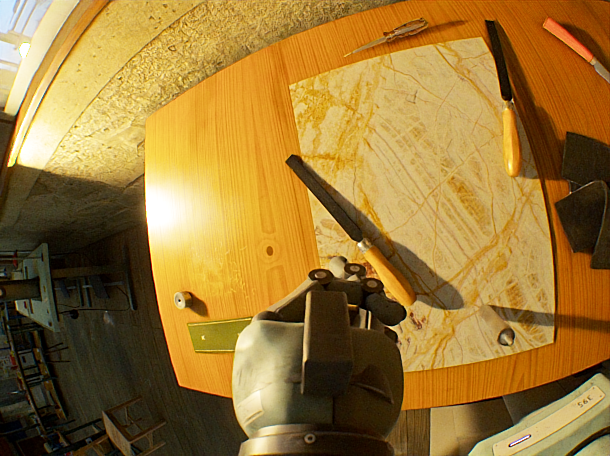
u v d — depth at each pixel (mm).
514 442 216
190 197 461
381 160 332
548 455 160
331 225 357
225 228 428
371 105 337
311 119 370
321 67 367
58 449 1401
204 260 446
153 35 325
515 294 262
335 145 356
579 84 209
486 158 279
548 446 165
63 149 552
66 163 633
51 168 618
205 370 450
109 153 684
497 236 274
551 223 245
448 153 299
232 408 1464
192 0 281
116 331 2008
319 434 66
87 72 337
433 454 696
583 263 221
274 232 393
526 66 246
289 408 77
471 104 284
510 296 265
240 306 416
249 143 413
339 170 354
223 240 429
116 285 1964
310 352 70
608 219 182
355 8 360
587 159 210
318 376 71
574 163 221
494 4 252
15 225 973
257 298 403
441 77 298
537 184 251
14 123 487
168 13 291
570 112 223
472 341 281
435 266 305
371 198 337
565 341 225
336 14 374
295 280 379
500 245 273
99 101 440
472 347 281
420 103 311
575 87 213
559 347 228
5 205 684
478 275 283
